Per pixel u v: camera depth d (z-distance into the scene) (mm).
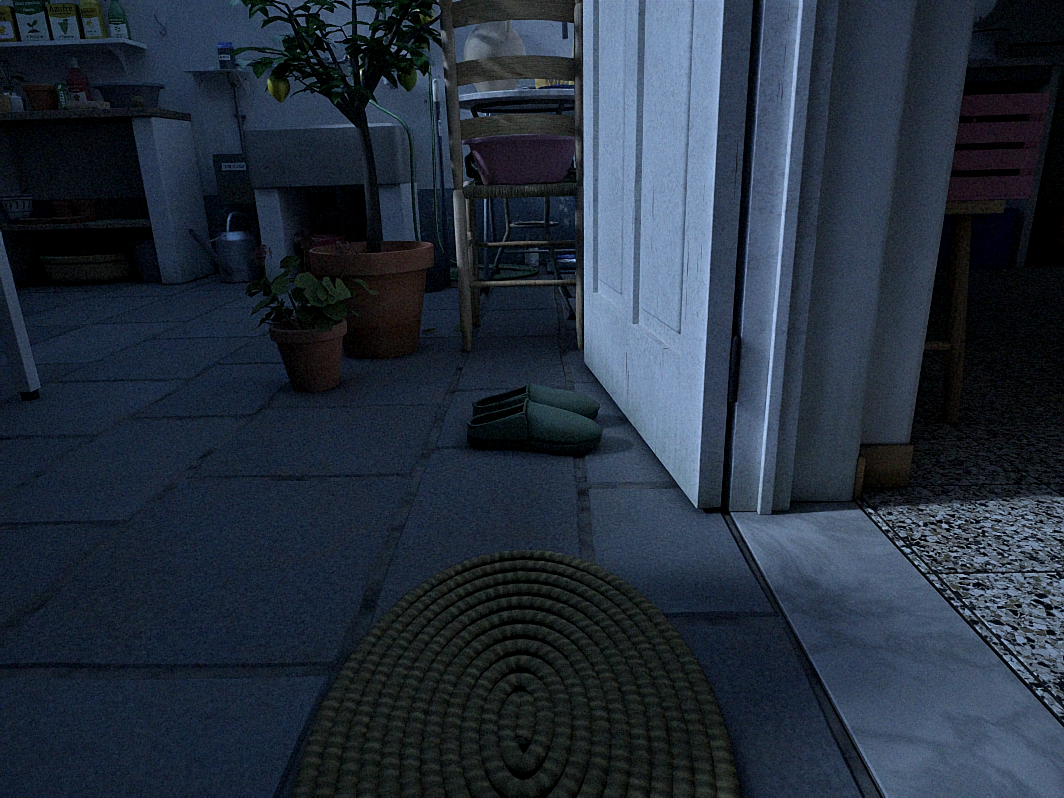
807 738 664
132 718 715
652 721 677
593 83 1595
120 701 739
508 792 605
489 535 1048
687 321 1072
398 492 1197
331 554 1009
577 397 1459
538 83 2559
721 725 669
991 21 2902
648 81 1206
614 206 1495
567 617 837
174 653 811
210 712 720
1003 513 1063
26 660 805
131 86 3370
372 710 702
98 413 1645
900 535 1013
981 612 837
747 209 960
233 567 983
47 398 1773
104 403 1716
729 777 612
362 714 695
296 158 3296
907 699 706
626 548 999
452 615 847
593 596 874
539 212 3809
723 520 1069
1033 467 1215
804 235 959
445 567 967
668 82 1105
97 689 757
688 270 1053
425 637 807
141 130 3340
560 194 1943
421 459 1338
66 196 3830
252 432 1493
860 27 906
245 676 775
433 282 3101
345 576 953
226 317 2707
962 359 1385
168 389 1817
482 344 2173
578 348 2078
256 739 682
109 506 1177
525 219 3822
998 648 775
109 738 691
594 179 1660
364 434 1462
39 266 3952
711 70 918
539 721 681
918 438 1355
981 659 759
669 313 1175
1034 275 3072
